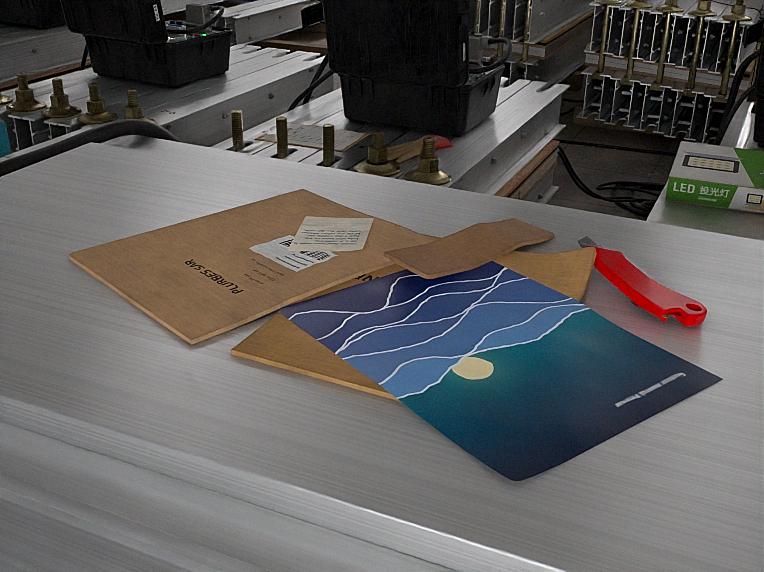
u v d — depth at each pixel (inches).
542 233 35.30
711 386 25.70
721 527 20.29
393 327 28.18
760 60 110.70
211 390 25.04
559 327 28.35
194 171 41.95
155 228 35.59
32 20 183.81
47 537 25.86
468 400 24.47
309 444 22.85
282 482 21.48
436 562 20.38
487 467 22.12
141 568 24.49
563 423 23.76
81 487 22.67
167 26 150.43
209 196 38.97
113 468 23.39
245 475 21.87
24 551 26.67
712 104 176.71
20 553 26.81
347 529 21.15
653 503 21.01
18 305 29.44
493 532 20.01
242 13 263.71
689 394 25.25
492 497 21.10
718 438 23.41
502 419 23.69
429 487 21.39
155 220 36.36
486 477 21.77
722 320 29.38
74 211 37.09
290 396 24.84
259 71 153.25
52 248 33.65
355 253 32.92
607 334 28.26
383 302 29.73
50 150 45.02
